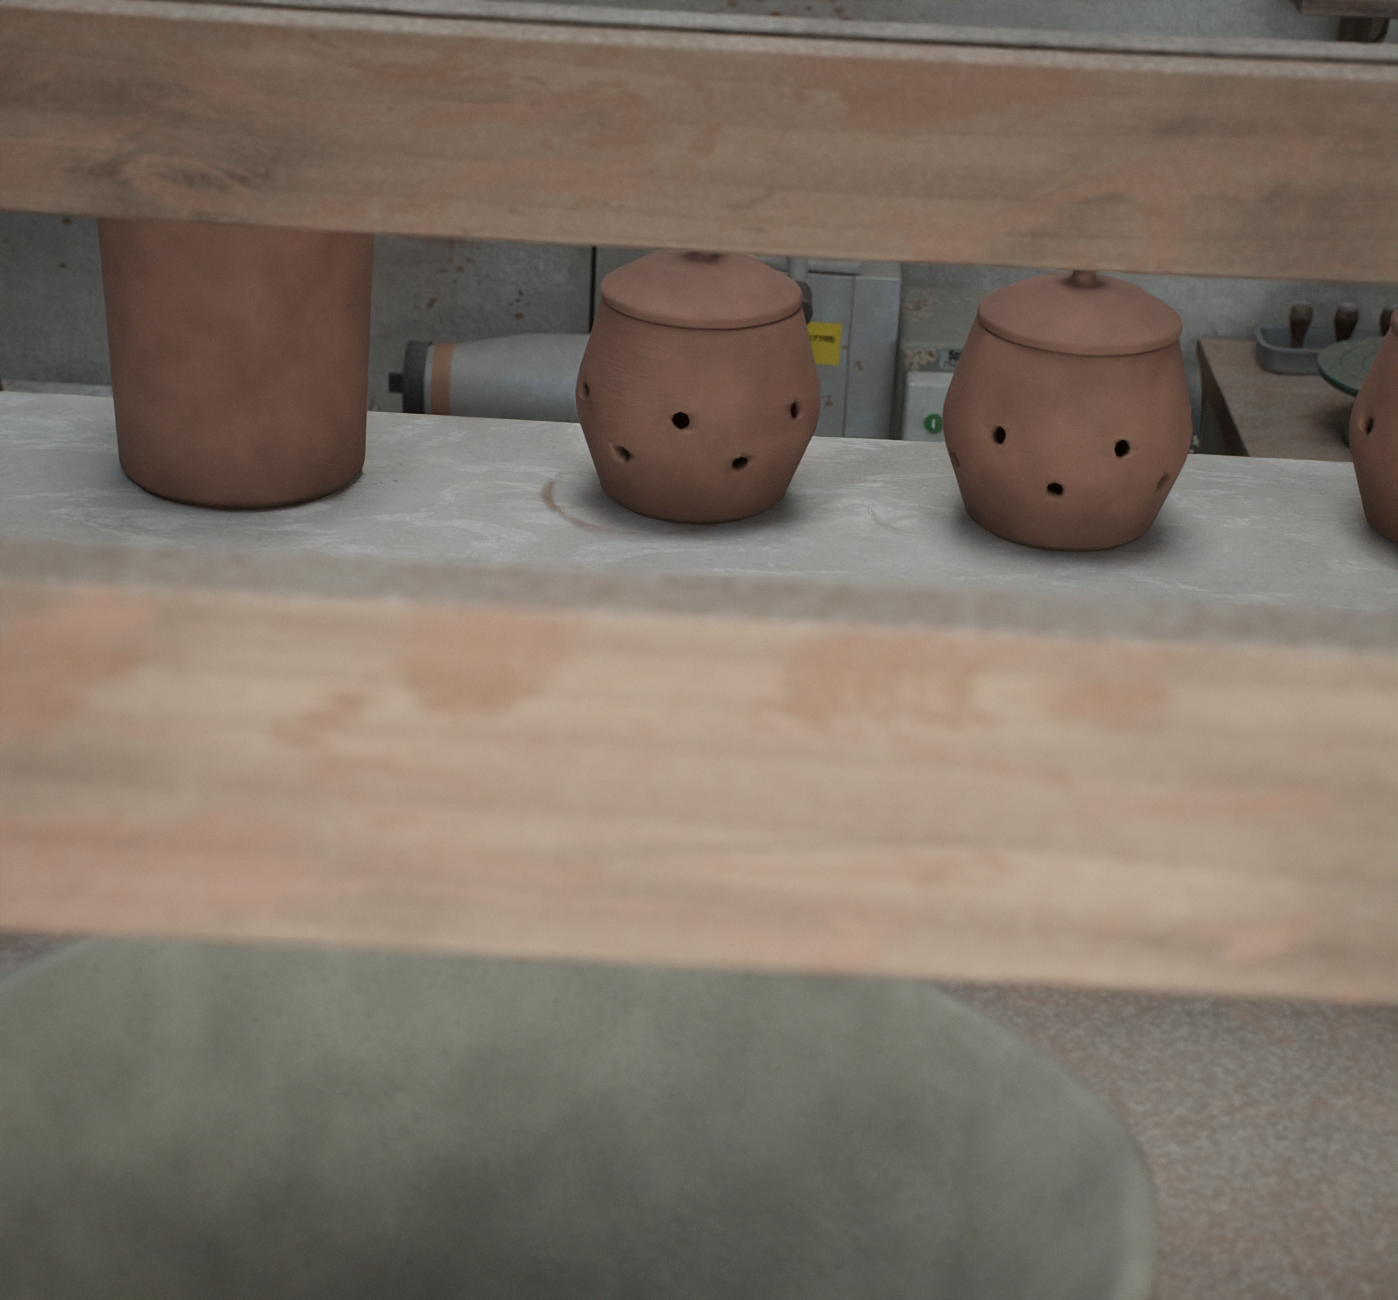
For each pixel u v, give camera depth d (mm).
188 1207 737
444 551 1318
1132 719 461
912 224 912
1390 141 896
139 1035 740
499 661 459
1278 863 472
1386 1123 907
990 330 1327
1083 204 908
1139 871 473
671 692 461
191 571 462
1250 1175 875
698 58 890
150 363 1324
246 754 468
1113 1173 670
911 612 461
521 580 465
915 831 471
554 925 481
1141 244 913
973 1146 708
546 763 467
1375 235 910
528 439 1467
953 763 465
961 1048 725
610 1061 776
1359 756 463
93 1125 723
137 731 467
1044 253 915
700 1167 761
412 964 778
